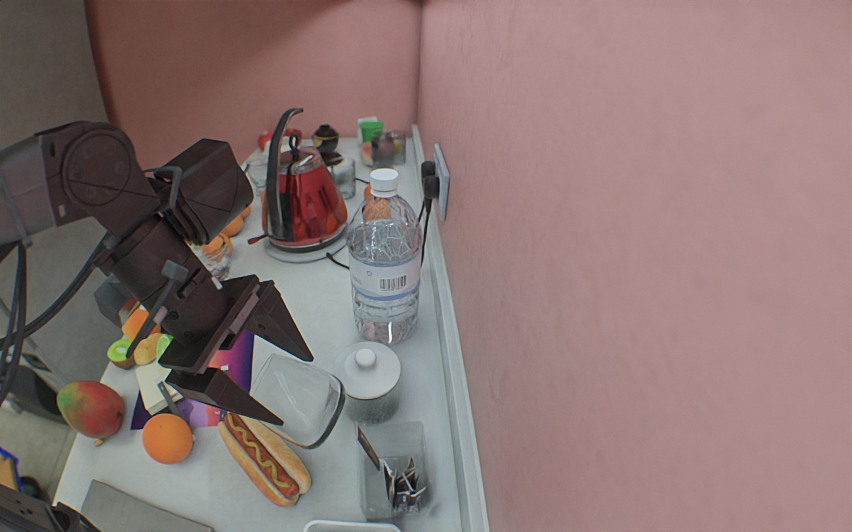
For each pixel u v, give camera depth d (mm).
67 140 123
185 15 860
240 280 293
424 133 953
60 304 208
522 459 234
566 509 160
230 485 367
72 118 790
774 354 57
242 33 952
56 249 805
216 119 1157
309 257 699
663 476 94
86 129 132
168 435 351
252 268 686
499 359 304
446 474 403
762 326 62
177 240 228
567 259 181
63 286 844
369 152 1021
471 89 382
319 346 549
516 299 263
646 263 115
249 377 494
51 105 673
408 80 1133
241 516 339
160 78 1000
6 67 435
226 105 1126
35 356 707
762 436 57
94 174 143
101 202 154
